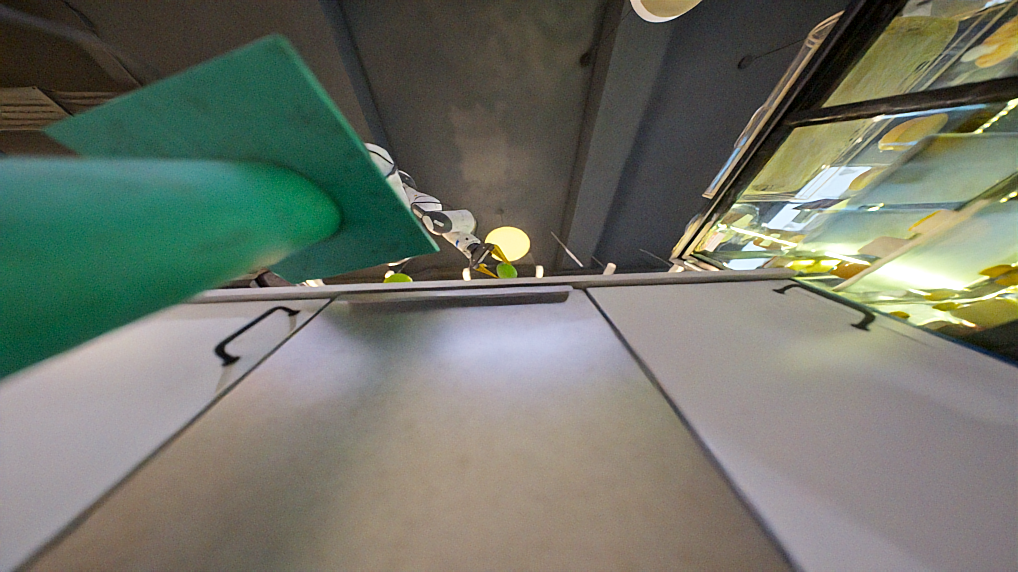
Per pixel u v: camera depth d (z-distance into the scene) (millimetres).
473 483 196
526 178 2357
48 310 111
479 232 2821
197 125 243
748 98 1962
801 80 498
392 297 425
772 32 1669
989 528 168
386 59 1646
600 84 1674
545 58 1695
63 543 167
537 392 273
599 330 372
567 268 2997
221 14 1275
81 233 122
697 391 271
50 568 156
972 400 257
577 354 326
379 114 1882
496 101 1867
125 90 1478
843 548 160
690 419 242
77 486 197
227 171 213
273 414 252
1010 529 168
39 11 1397
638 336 358
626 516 176
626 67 1551
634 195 2580
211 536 169
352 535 169
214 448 222
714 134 2158
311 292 463
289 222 243
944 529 168
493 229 2801
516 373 298
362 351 336
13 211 109
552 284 493
